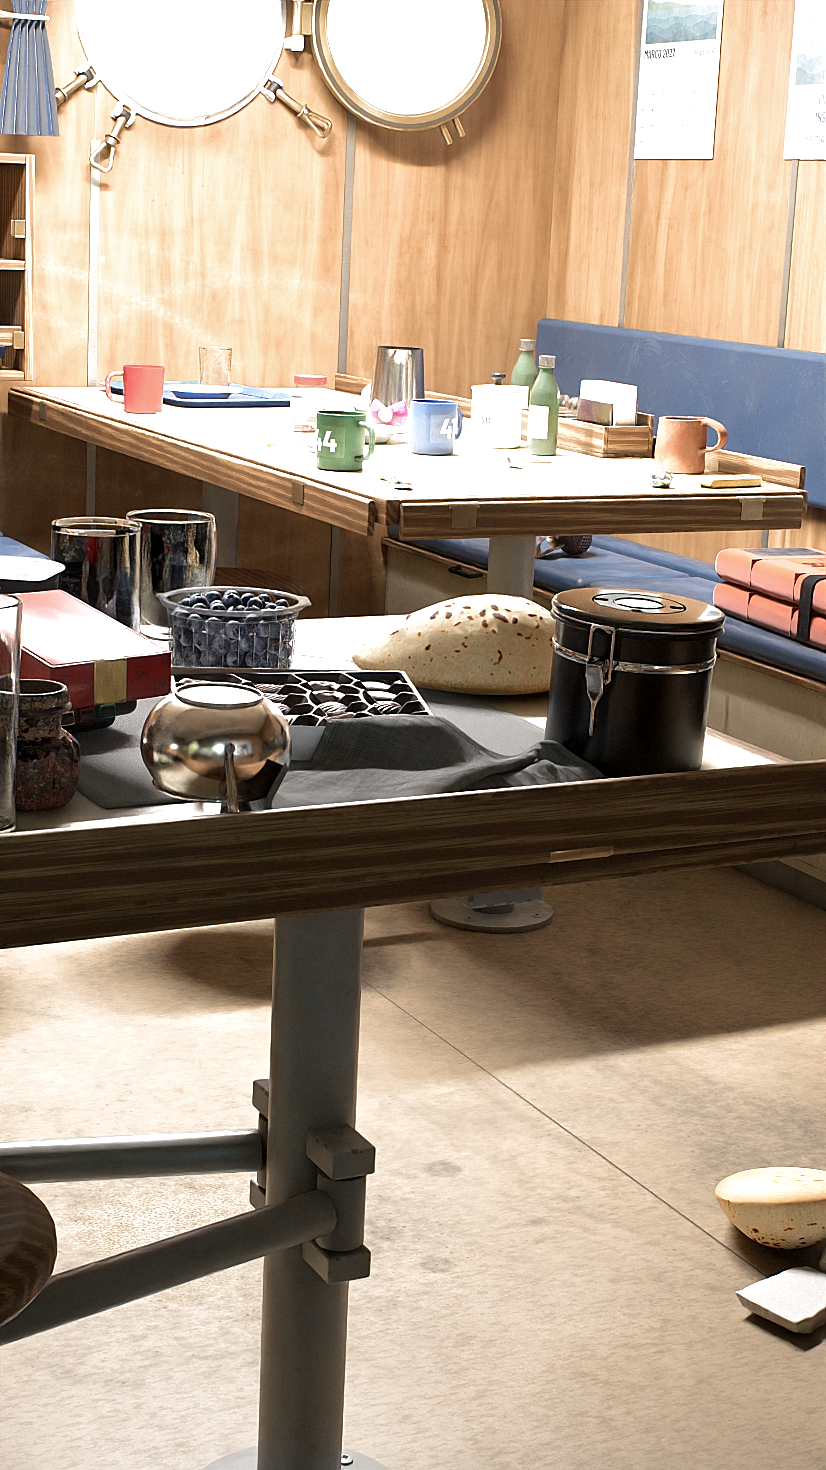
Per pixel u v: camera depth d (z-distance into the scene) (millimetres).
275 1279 1886
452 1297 2389
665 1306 2390
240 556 5001
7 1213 1543
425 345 5096
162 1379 2192
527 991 3347
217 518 4611
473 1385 2210
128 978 3320
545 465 3636
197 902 1359
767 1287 2395
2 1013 3153
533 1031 3184
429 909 3710
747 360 4453
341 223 4928
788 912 3794
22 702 1435
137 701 1776
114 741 1650
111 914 1334
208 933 3542
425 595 5010
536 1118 2876
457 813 1416
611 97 4911
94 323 4714
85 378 4735
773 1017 3285
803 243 4339
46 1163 1880
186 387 4541
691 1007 3311
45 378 4694
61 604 1678
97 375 4746
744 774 1517
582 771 1600
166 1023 3146
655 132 4760
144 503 4864
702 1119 2897
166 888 1331
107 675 1550
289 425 4097
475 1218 2580
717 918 3743
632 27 4817
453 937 3580
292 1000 1821
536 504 3222
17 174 4380
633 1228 2573
